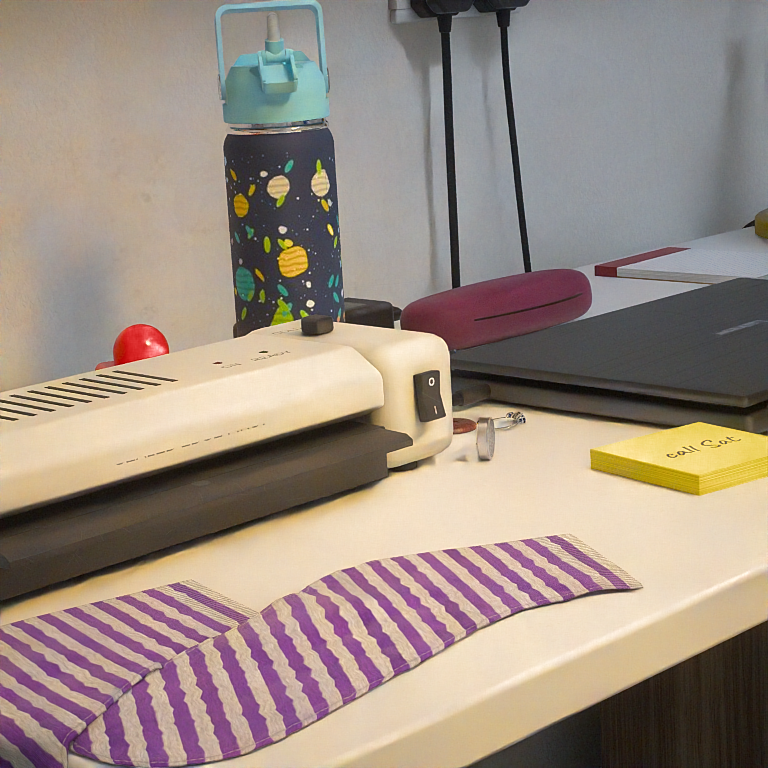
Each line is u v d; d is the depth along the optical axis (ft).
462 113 5.125
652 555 2.733
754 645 5.058
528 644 2.408
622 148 5.630
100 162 4.296
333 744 2.133
